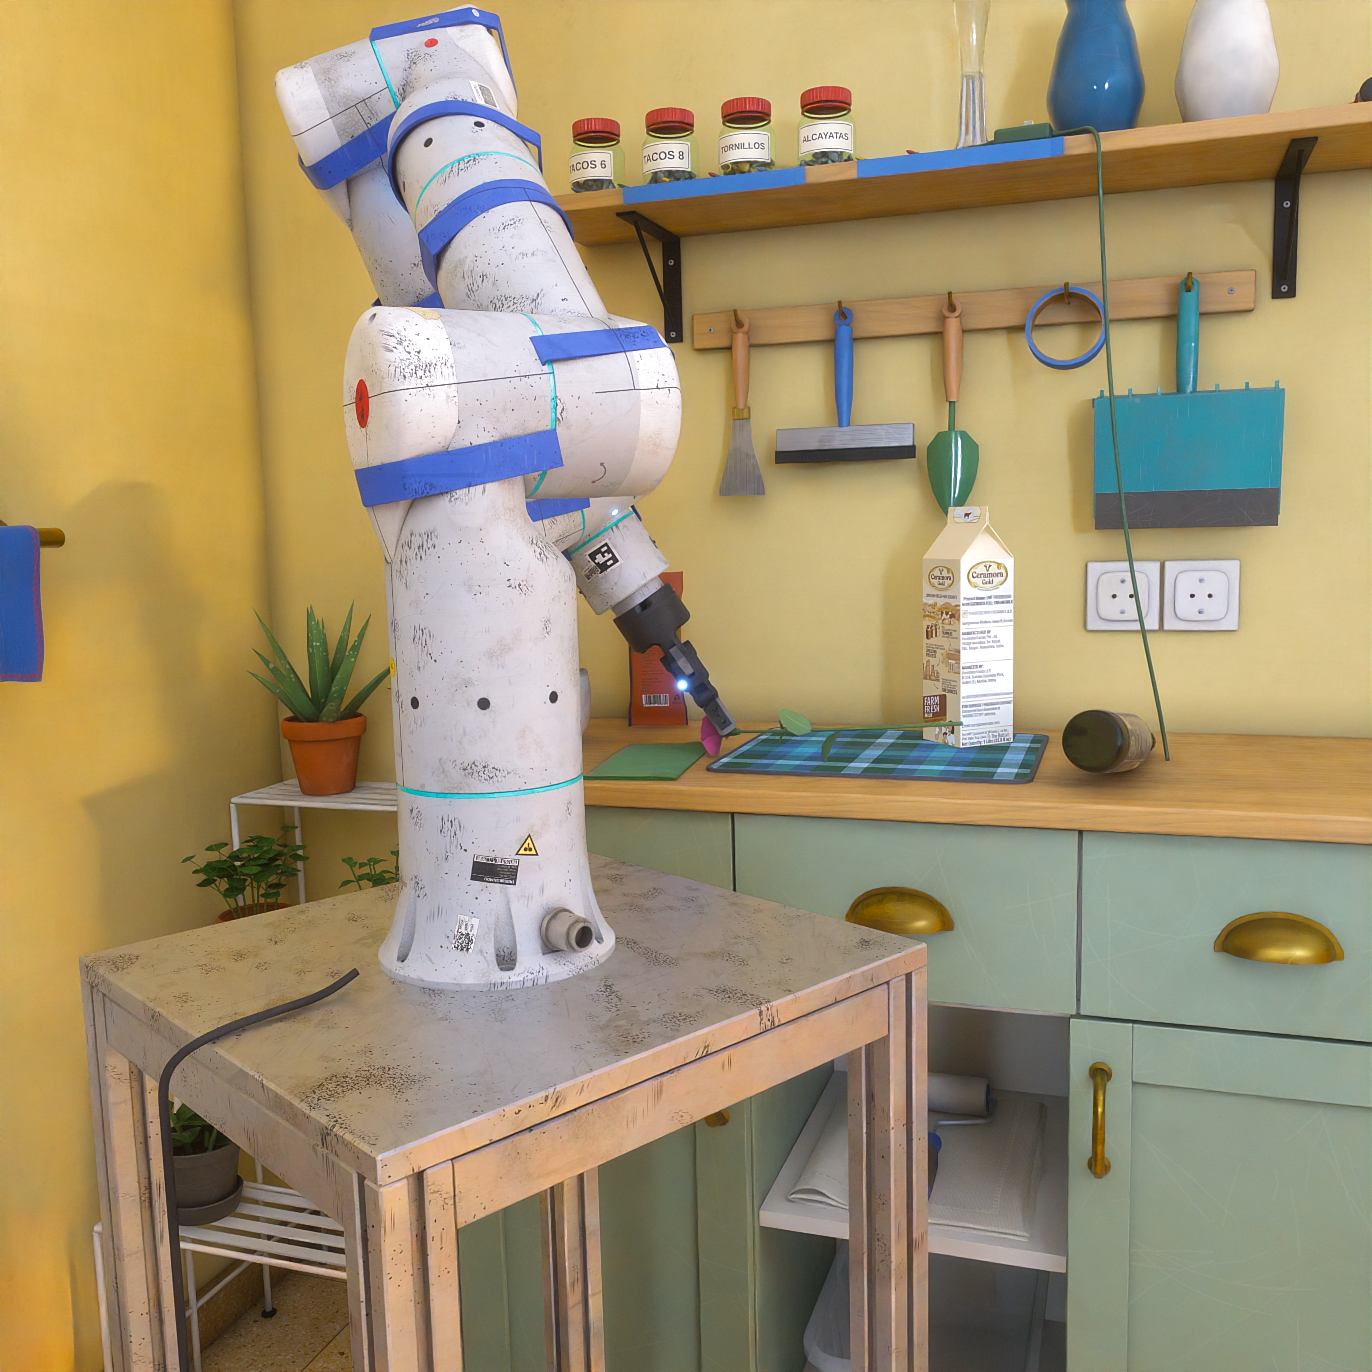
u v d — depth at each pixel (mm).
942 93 1534
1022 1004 1215
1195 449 1436
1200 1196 1192
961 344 1525
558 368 809
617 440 837
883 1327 891
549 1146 670
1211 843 1143
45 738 1531
